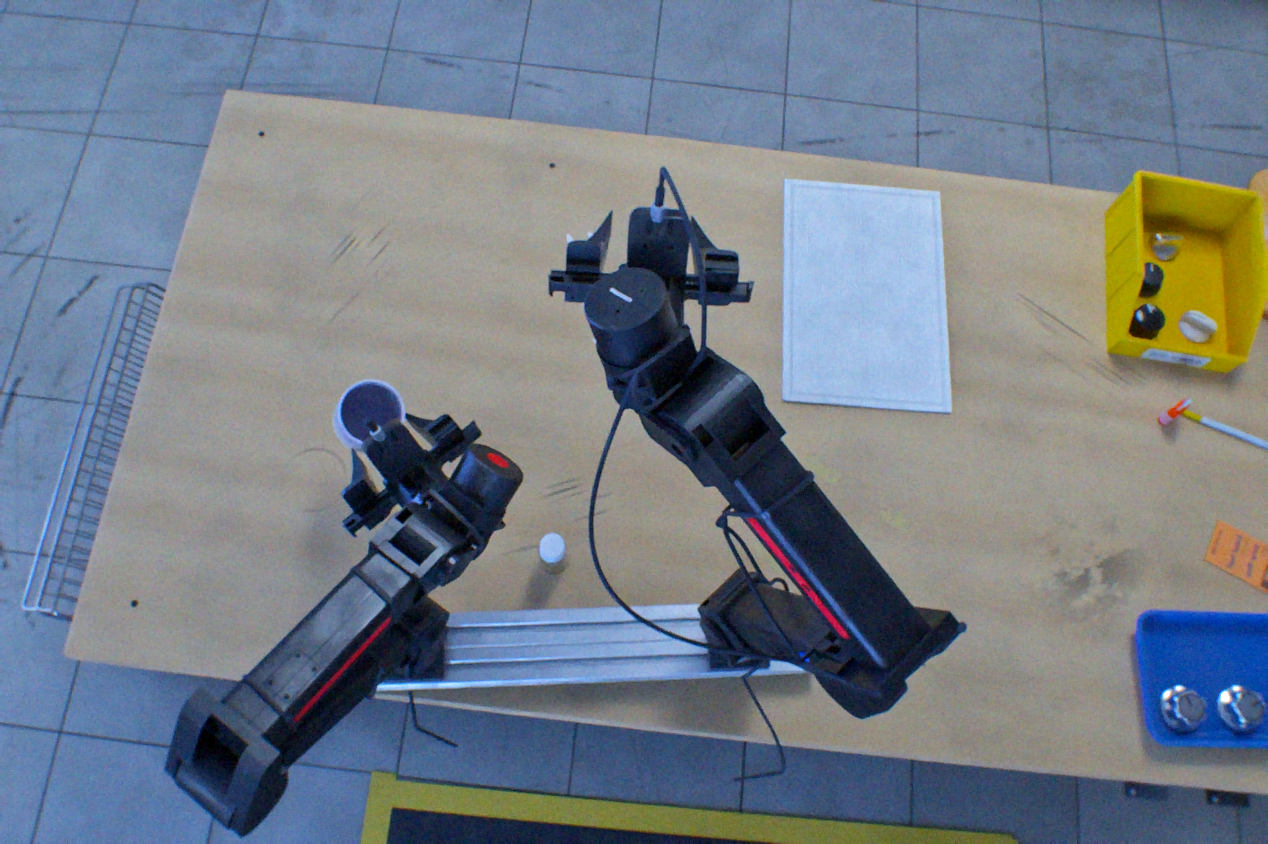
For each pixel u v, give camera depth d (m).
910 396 1.365
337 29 2.583
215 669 1.210
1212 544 1.316
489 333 1.374
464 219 1.432
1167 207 1.444
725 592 1.095
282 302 1.377
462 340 1.369
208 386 1.331
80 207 2.378
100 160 2.424
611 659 1.202
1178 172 2.548
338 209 1.429
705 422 0.750
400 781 1.978
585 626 1.213
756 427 0.772
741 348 1.383
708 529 1.295
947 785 2.022
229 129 1.467
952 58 2.636
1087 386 1.387
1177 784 1.225
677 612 1.217
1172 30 2.706
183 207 2.389
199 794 0.842
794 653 0.861
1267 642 1.272
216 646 1.219
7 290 2.298
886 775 2.023
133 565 1.247
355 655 0.897
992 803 2.013
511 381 1.352
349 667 0.899
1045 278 1.441
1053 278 1.442
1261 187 2.539
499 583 1.260
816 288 1.414
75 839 1.915
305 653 0.862
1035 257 1.452
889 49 2.637
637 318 0.745
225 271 1.389
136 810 1.939
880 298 1.413
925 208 1.466
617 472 1.316
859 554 0.777
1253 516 1.333
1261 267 1.354
